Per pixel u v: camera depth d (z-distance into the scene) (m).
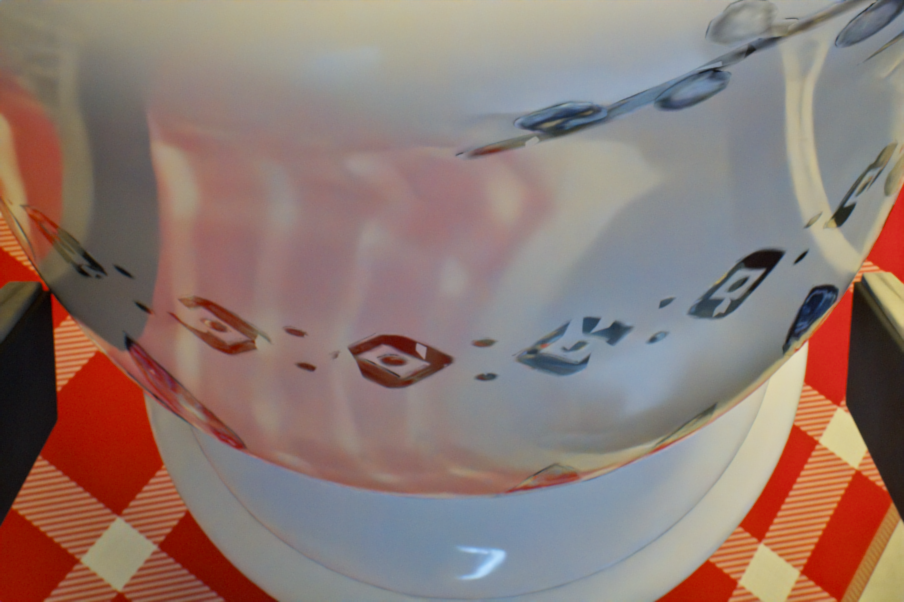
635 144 0.087
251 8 0.070
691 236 0.114
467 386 0.132
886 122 0.122
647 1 0.072
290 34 0.071
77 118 0.084
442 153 0.082
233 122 0.079
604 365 0.134
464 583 0.235
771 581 0.409
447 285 0.111
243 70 0.073
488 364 0.128
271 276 0.112
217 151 0.084
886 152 0.135
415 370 0.129
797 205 0.122
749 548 0.412
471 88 0.075
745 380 0.158
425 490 0.159
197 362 0.139
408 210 0.094
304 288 0.113
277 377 0.135
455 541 0.234
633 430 0.152
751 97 0.086
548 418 0.142
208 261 0.112
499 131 0.080
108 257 0.124
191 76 0.074
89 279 0.136
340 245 0.102
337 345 0.125
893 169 0.147
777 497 0.421
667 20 0.074
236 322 0.125
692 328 0.135
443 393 0.134
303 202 0.093
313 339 0.124
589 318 0.123
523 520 0.234
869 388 0.171
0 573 0.375
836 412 0.438
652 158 0.091
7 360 0.155
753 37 0.078
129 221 0.109
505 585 0.236
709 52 0.077
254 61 0.073
